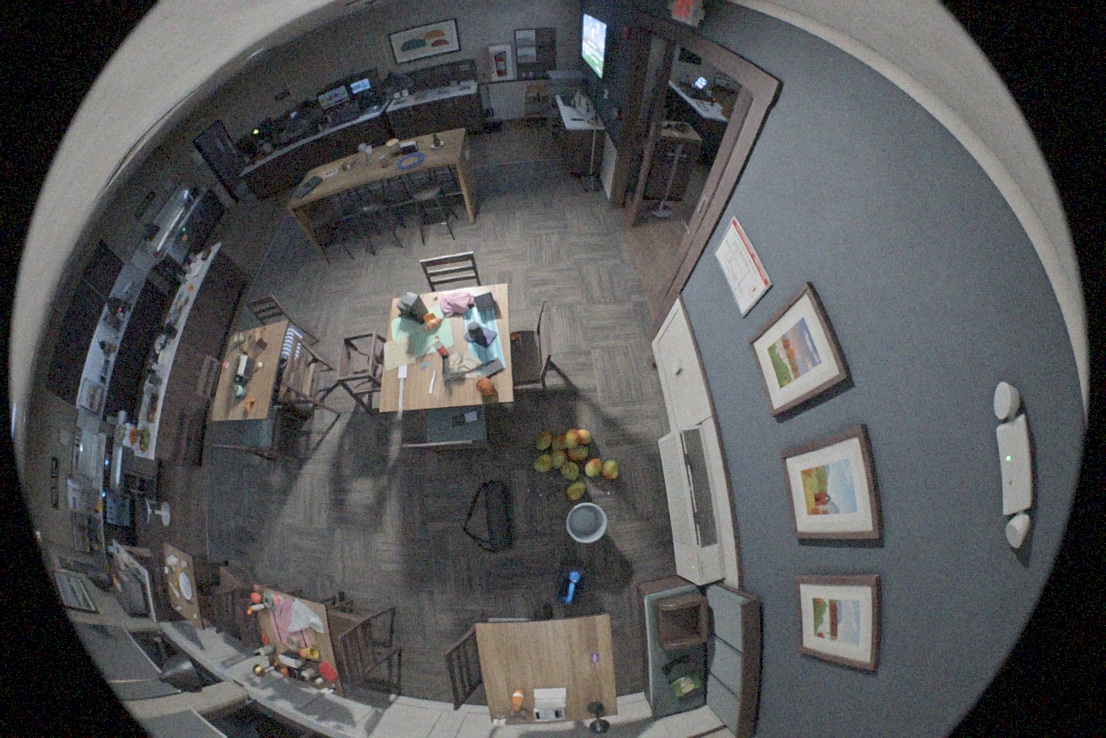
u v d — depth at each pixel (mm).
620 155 2958
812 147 745
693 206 3736
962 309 339
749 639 1131
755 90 875
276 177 4020
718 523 1803
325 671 1202
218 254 2758
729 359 1667
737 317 1538
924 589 349
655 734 1166
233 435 2583
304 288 3323
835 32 332
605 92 2859
